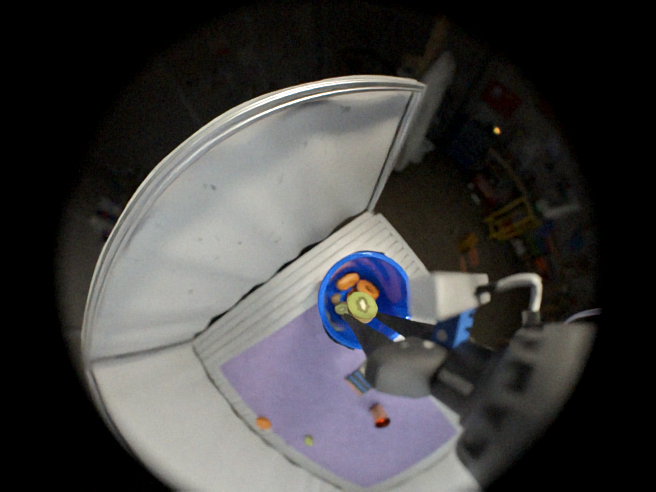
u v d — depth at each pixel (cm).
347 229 70.1
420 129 94.5
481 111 94.5
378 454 39.6
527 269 150.3
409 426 44.7
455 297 6.6
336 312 60.7
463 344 6.9
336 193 43.9
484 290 6.8
